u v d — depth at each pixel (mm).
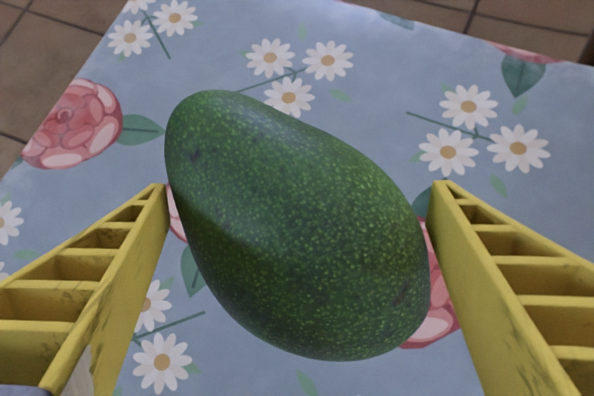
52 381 78
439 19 1211
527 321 82
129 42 289
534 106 248
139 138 265
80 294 100
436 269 224
